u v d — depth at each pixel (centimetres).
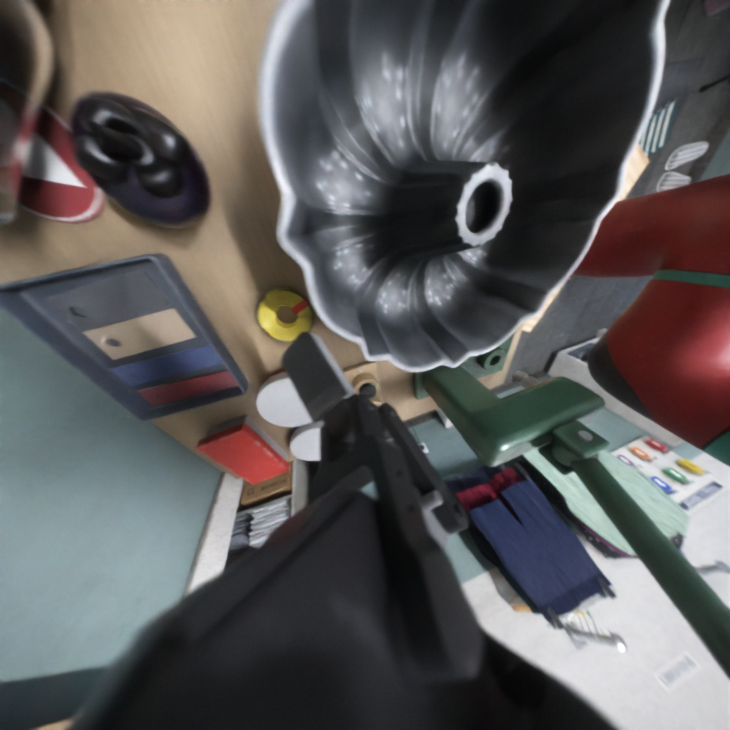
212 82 11.9
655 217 27.3
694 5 74.5
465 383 25.5
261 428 30.1
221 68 11.7
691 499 106.8
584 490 105.4
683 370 22.7
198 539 25.6
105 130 8.2
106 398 20.5
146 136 9.6
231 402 26.0
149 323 17.9
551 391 21.9
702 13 76.6
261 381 25.5
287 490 134.0
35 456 14.5
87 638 14.0
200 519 26.9
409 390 34.6
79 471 16.8
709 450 21.7
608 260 34.2
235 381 23.8
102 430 19.3
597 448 16.5
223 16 10.7
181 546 23.2
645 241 28.8
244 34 11.2
